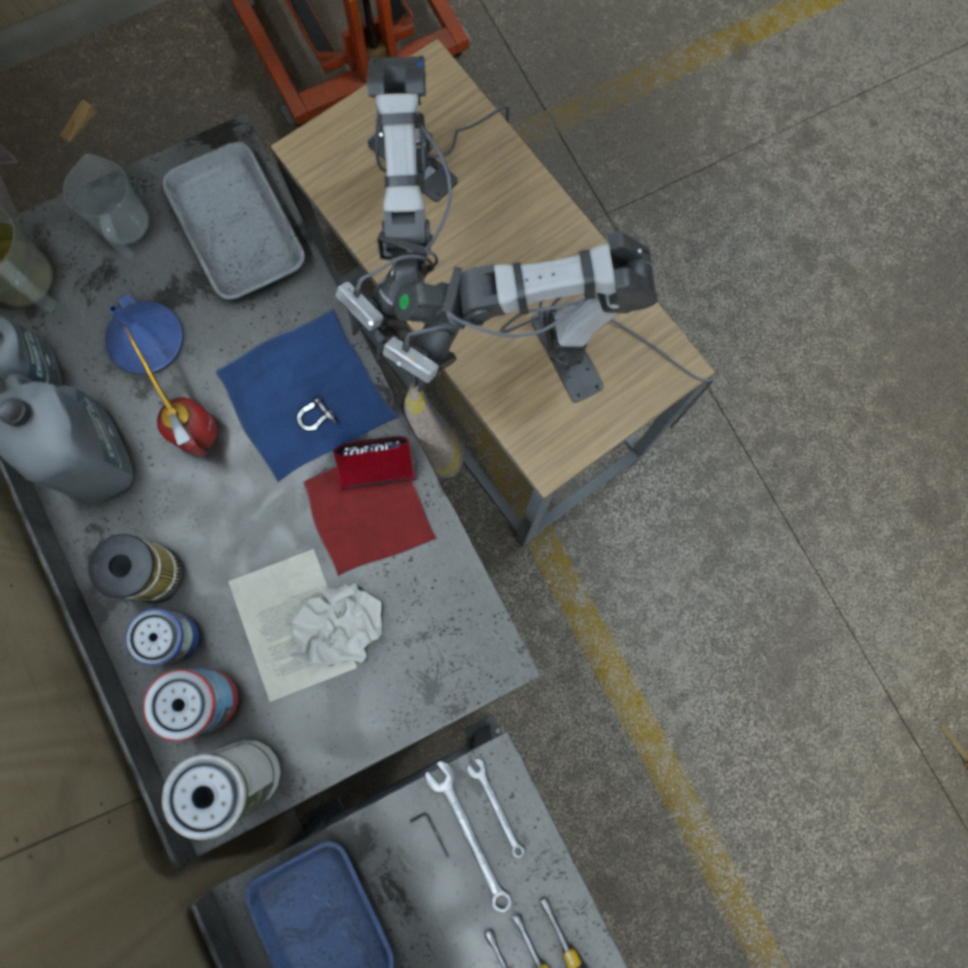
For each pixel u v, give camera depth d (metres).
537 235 1.886
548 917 1.633
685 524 2.673
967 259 2.832
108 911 1.330
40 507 1.739
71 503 1.758
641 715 2.573
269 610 1.725
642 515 2.676
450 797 1.661
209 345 1.818
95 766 1.512
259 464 1.776
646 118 2.907
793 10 2.983
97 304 1.831
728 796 2.537
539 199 1.901
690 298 2.799
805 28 2.972
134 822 1.549
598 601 2.630
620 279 1.399
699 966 2.457
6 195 2.798
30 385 1.511
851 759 2.558
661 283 2.807
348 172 1.908
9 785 1.243
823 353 2.772
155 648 1.585
